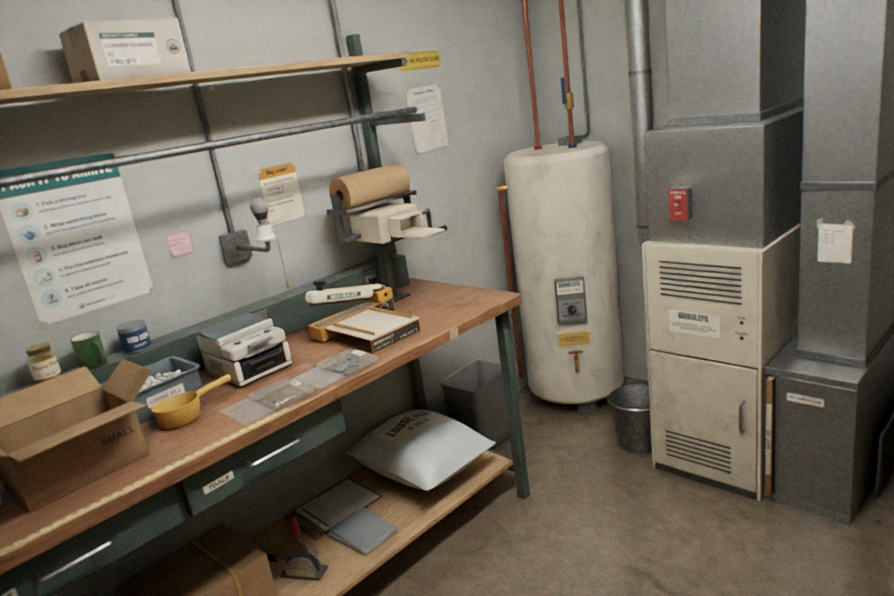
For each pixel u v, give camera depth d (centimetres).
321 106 261.4
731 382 250.3
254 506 261.4
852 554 226.1
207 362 214.2
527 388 378.1
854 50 204.6
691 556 235.6
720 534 244.2
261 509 263.8
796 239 252.0
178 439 176.7
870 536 232.9
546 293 322.8
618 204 344.0
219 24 228.3
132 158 183.5
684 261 248.6
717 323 247.4
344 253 277.9
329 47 260.7
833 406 230.5
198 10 222.6
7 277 192.5
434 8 297.3
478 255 338.5
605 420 332.7
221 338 203.6
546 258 316.4
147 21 185.2
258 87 241.4
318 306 253.6
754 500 259.5
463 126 319.6
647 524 254.9
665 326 263.0
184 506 171.8
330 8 259.0
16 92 162.7
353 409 291.6
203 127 228.6
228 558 206.4
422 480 246.8
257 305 240.3
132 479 159.9
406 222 253.9
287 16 246.2
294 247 260.3
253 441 177.3
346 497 267.1
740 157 226.2
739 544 238.0
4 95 161.0
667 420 275.6
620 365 343.9
